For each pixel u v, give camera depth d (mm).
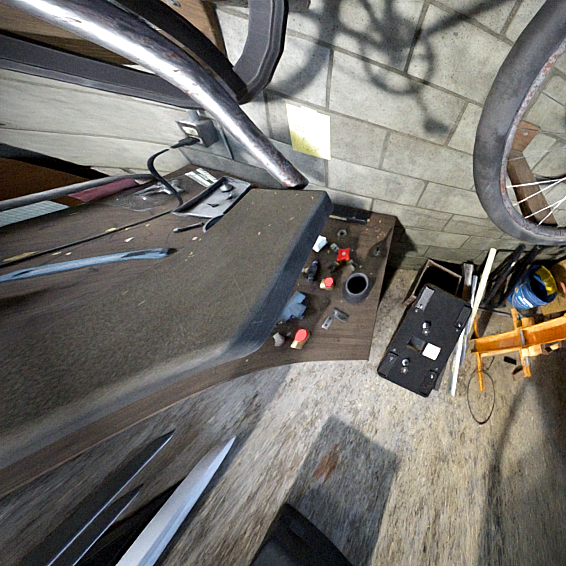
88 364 52
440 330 941
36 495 535
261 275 70
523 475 744
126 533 471
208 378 329
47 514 528
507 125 215
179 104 101
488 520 663
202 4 311
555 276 1500
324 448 610
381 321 1015
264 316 63
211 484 553
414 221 931
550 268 1622
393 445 659
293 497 566
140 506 535
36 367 53
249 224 90
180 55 77
